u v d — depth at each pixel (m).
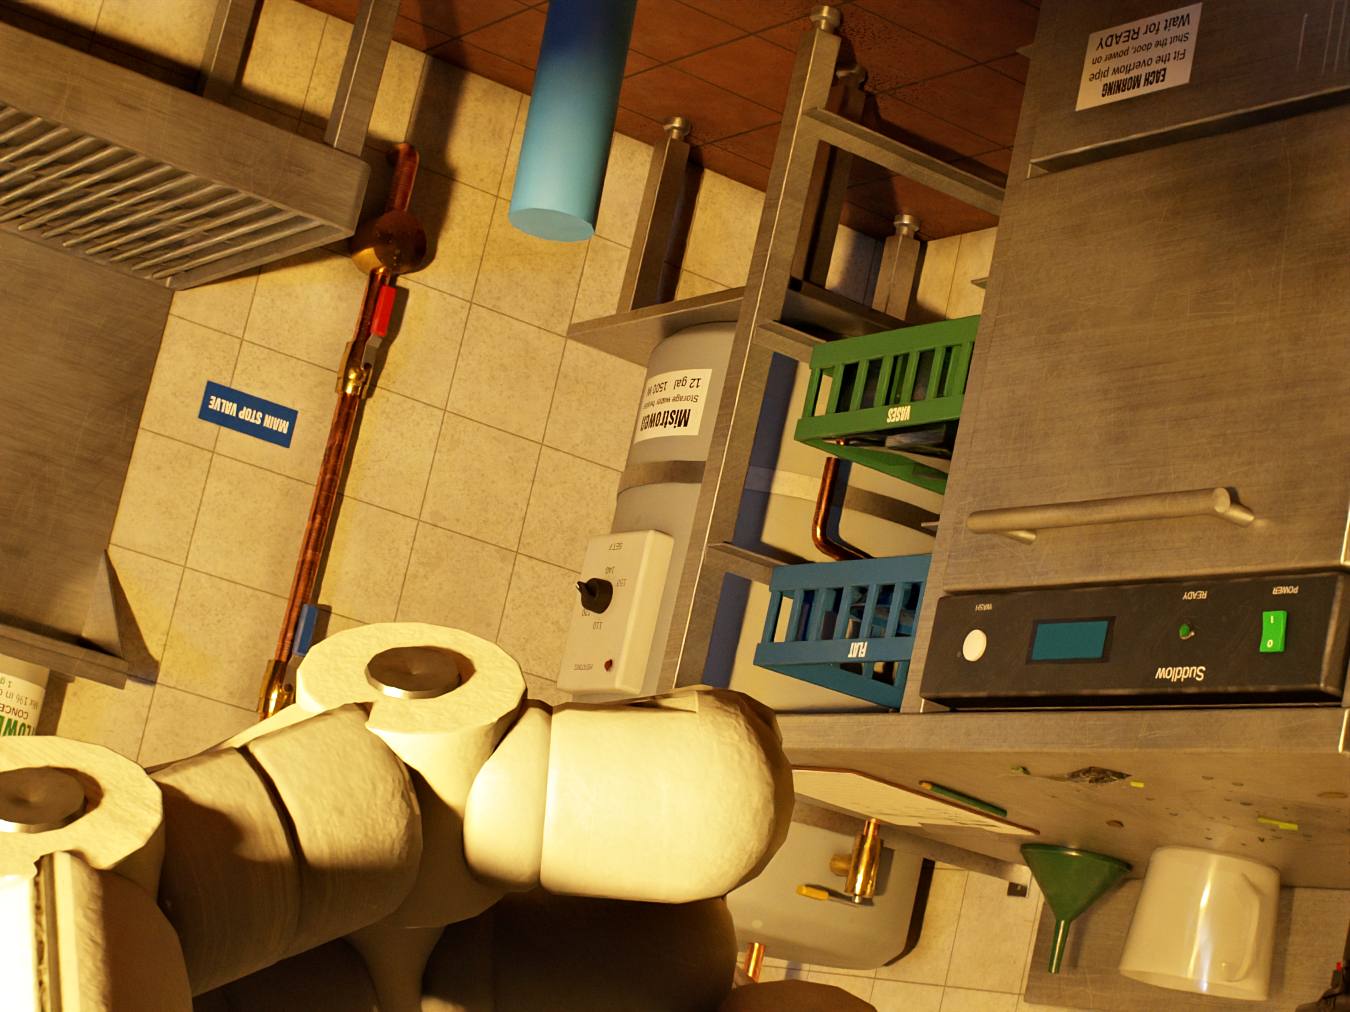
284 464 3.845
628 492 3.789
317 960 0.204
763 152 4.094
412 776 0.193
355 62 3.361
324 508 3.808
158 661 3.736
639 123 4.086
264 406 3.832
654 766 0.196
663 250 3.999
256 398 3.827
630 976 0.209
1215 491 2.554
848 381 3.476
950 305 4.221
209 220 3.446
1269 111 2.758
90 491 3.695
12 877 0.172
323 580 3.864
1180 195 2.808
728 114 3.973
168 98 3.212
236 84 3.840
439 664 0.199
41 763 0.183
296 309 3.867
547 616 4.035
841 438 3.465
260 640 3.812
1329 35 2.699
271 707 3.750
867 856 3.525
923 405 3.239
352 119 3.353
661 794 0.196
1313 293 2.609
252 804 0.185
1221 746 2.532
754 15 3.605
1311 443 2.555
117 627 3.585
